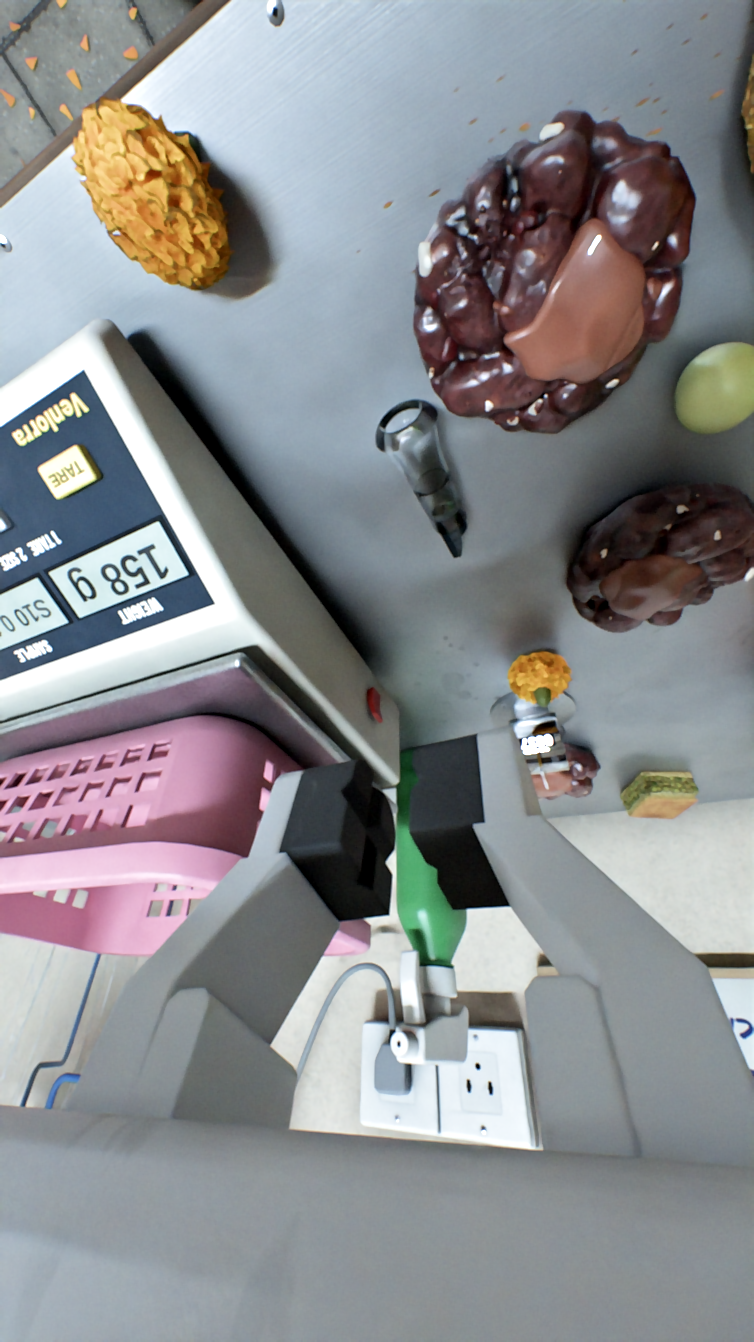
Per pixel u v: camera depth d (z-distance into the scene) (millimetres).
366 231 189
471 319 186
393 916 642
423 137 169
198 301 210
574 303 173
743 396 194
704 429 210
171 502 213
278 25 152
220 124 169
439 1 147
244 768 247
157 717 274
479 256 179
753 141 152
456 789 63
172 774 236
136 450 204
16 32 681
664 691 403
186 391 240
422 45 153
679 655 367
